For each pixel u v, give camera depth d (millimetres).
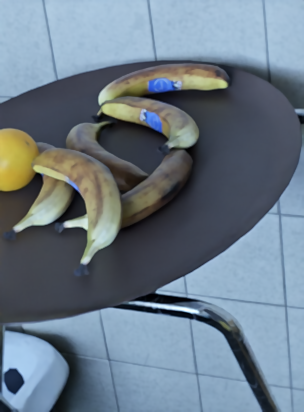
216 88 1239
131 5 1318
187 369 1610
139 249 966
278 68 1284
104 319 1623
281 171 1046
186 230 985
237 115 1189
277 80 1293
